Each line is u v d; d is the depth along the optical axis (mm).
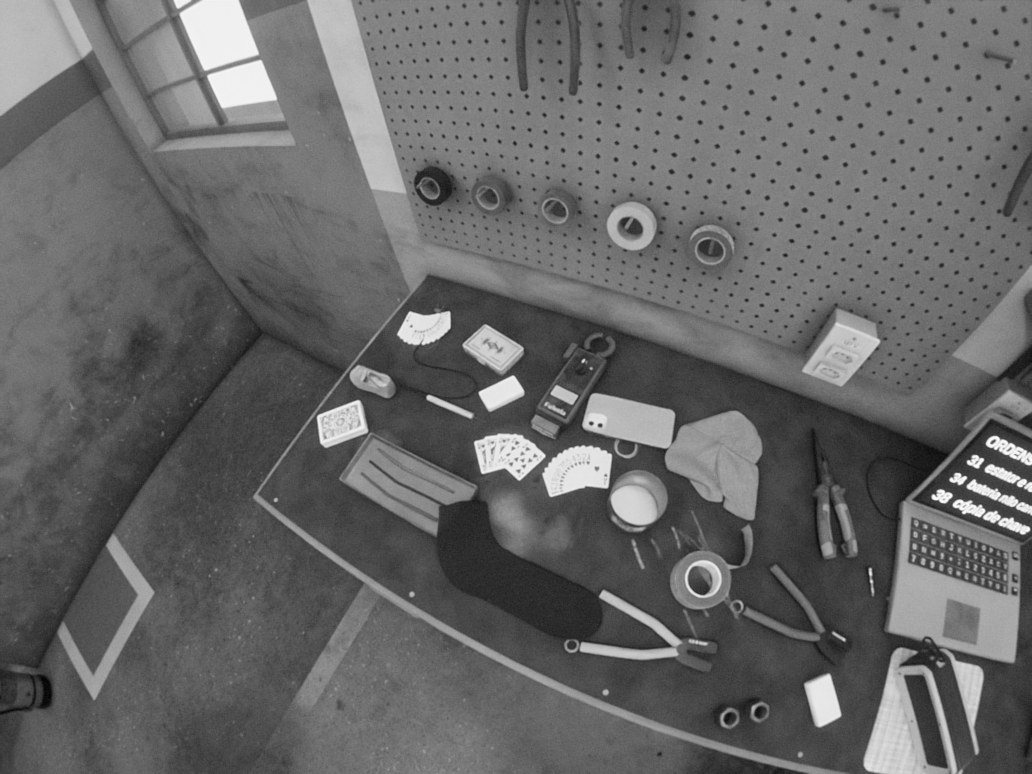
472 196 644
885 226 381
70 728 912
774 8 277
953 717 274
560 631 515
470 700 1127
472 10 415
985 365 419
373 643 1251
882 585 474
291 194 956
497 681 1159
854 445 615
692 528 582
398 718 1097
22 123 725
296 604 1336
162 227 1430
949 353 434
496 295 896
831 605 478
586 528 603
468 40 453
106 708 1011
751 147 409
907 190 334
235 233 1309
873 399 603
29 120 744
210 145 954
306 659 1216
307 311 1549
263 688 1145
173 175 1182
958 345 416
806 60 301
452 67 497
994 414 369
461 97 533
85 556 1369
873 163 338
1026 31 136
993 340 387
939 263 364
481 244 774
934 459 568
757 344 663
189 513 1568
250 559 1442
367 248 1000
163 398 1688
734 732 404
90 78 878
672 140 454
